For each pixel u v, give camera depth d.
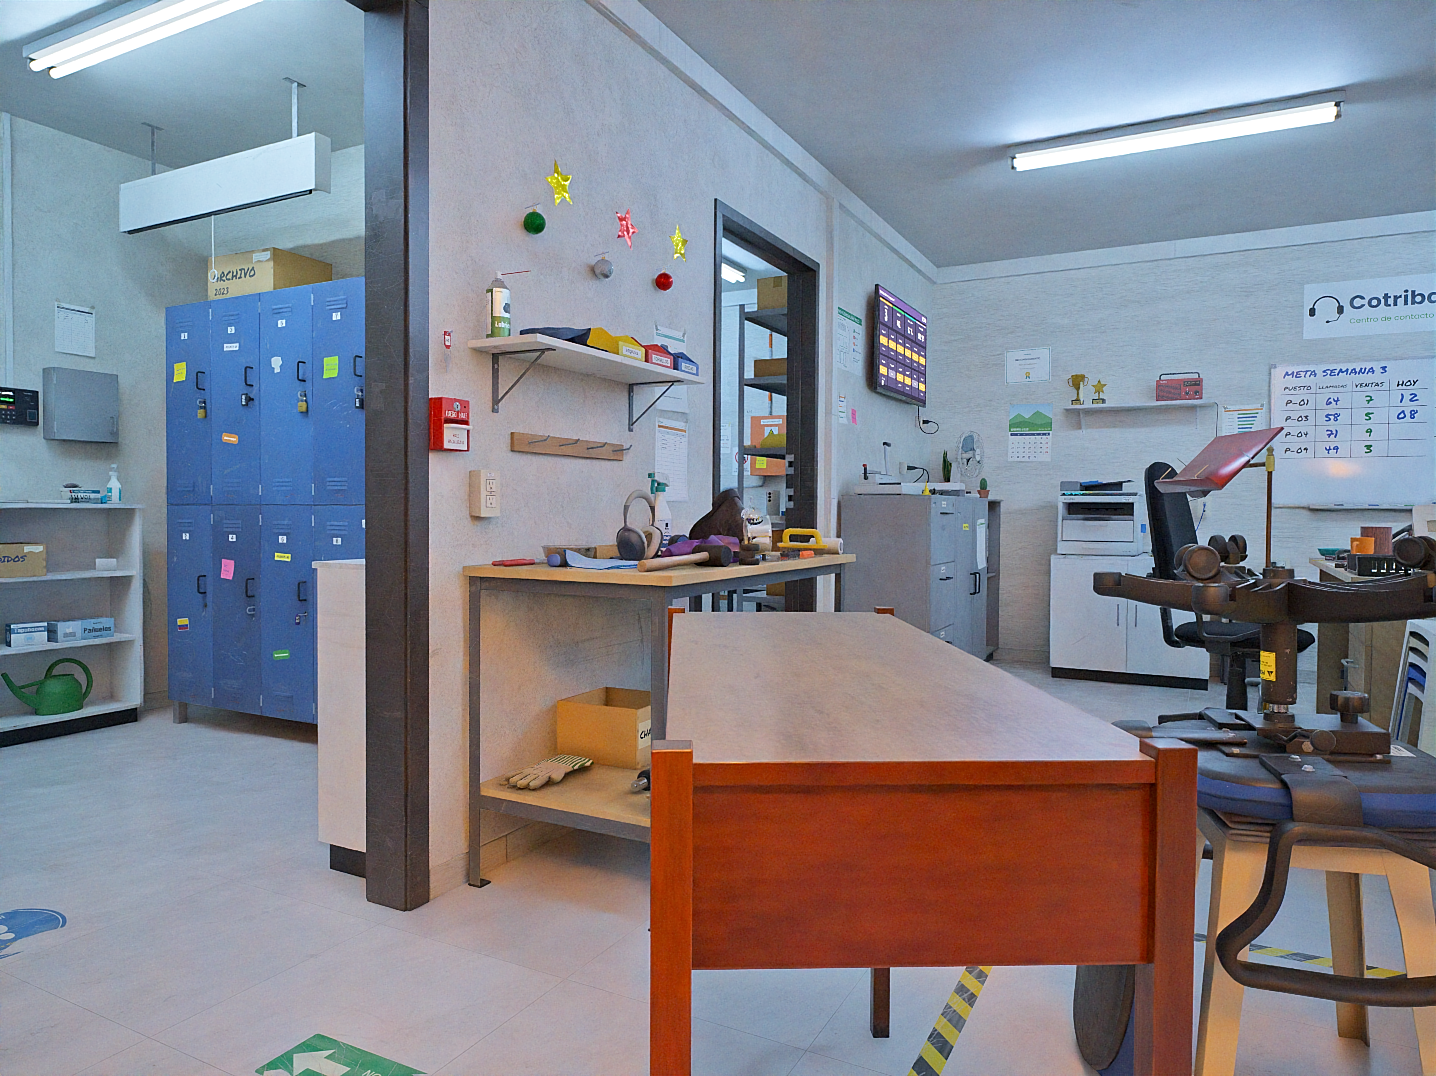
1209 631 3.653
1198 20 3.014
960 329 6.064
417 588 2.181
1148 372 5.551
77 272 4.038
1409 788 1.318
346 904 2.218
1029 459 5.870
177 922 2.116
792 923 0.687
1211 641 3.592
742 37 3.142
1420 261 4.933
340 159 4.156
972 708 0.863
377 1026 1.698
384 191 2.167
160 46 3.231
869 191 4.648
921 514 4.430
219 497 3.849
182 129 3.941
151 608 4.345
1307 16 2.986
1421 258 4.931
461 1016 1.733
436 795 2.265
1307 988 1.283
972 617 5.213
